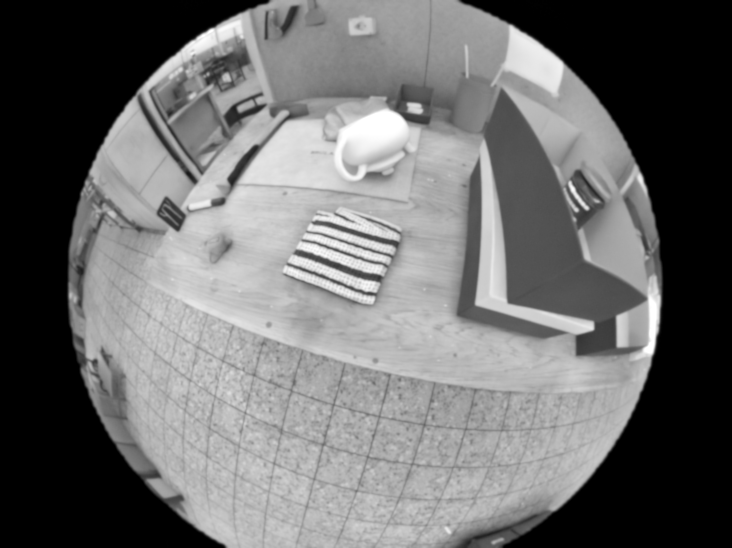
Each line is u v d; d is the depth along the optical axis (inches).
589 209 7.10
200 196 18.09
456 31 10.86
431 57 16.08
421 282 13.84
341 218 15.26
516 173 8.08
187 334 46.96
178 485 28.38
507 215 9.07
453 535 25.17
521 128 7.02
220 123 56.63
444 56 15.36
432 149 18.43
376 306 13.44
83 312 50.75
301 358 44.67
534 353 11.73
